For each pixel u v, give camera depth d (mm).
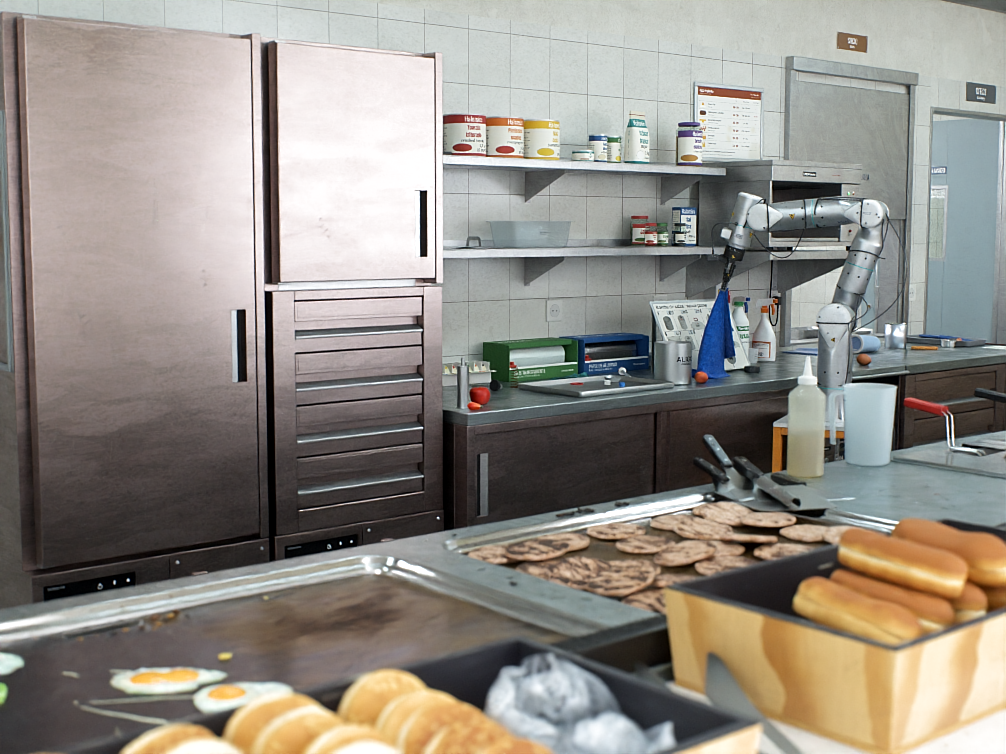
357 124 3844
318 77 3748
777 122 6044
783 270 6101
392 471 4066
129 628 1991
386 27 4659
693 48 5654
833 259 5885
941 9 6803
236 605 2115
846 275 4808
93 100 3339
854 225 5747
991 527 2053
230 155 3595
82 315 3369
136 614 2048
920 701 1503
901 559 1659
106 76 3355
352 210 3858
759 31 5917
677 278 5709
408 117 3955
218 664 1827
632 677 1364
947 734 1555
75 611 2004
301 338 3787
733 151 5862
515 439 4250
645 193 5543
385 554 2348
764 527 2676
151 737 1173
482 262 5021
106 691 1717
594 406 4413
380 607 2105
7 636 1923
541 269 5080
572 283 5323
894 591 1646
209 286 3588
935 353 6084
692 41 5649
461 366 4173
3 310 3367
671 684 1735
